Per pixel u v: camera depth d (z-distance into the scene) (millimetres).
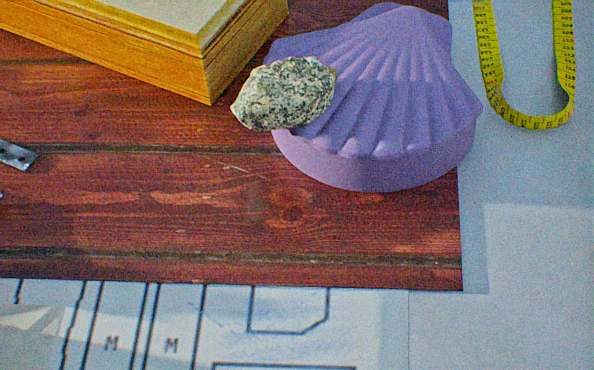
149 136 768
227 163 745
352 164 696
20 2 814
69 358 642
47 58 835
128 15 762
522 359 626
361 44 748
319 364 631
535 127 755
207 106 787
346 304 660
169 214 715
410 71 726
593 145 744
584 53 812
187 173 741
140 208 720
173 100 793
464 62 812
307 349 638
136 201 725
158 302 668
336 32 760
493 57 811
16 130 780
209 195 725
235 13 766
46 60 833
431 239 689
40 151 763
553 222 697
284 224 704
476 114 703
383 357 632
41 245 702
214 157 750
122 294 674
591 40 822
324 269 676
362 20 768
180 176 739
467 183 725
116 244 699
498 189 720
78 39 811
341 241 691
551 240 687
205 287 675
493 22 843
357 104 708
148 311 664
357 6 861
